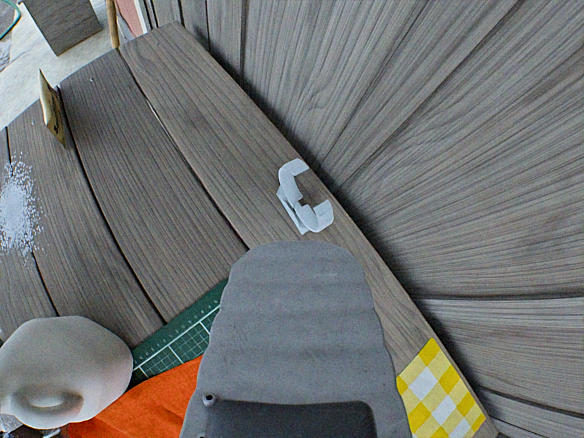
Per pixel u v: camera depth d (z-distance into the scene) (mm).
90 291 241
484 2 82
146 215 280
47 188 259
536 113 100
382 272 312
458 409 270
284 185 279
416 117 186
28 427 539
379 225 332
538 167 116
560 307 128
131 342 236
